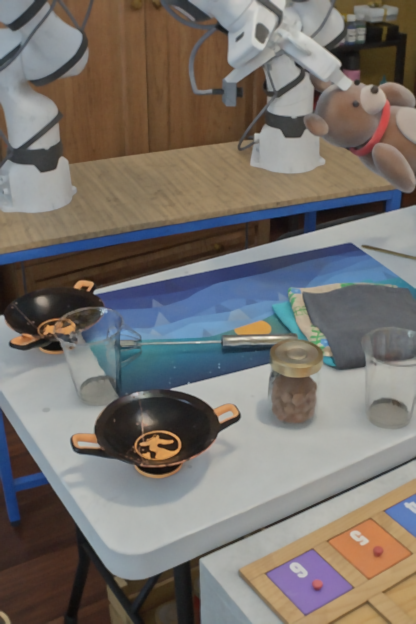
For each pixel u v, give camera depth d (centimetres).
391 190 196.8
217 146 218.6
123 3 237.7
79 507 100.5
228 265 157.1
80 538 158.7
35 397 120.0
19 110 170.0
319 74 115.2
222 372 125.3
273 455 109.0
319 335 128.5
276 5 115.8
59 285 268.5
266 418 116.0
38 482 195.8
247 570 95.6
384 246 164.8
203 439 104.2
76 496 101.9
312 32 186.2
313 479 104.9
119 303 143.6
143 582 171.0
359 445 110.7
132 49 245.8
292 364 108.9
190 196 187.7
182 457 102.1
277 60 187.7
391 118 126.2
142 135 260.7
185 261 292.4
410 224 174.5
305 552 98.2
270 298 145.3
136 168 203.8
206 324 137.5
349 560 96.8
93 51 239.7
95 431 103.3
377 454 109.9
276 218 362.7
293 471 106.2
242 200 185.7
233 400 119.7
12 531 198.1
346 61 325.1
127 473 105.8
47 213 179.5
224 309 141.9
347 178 198.4
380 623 89.2
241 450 109.9
